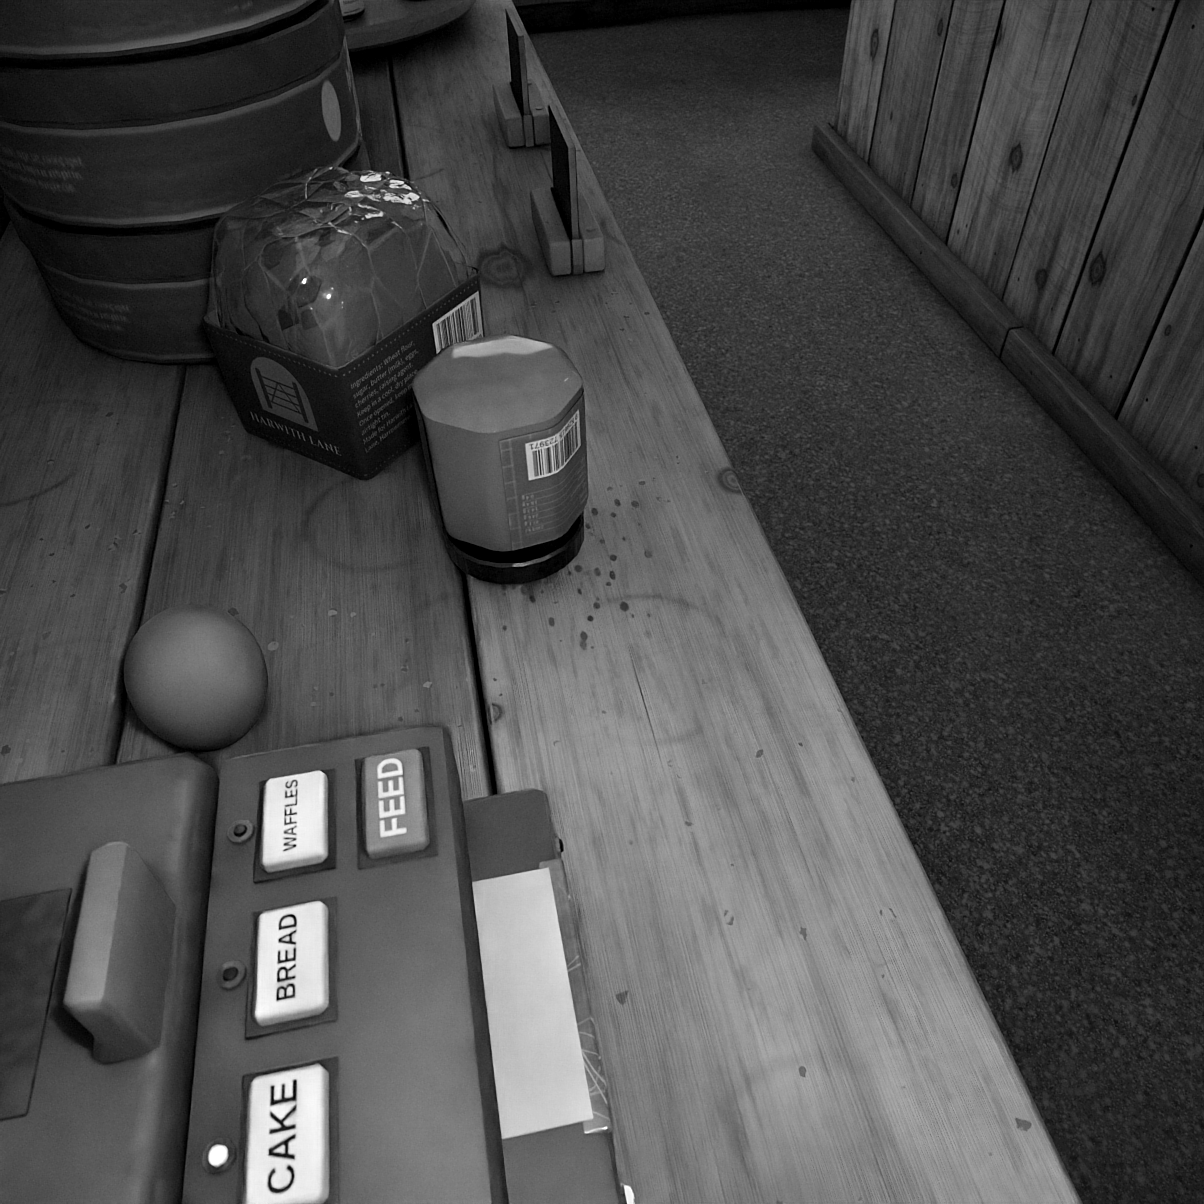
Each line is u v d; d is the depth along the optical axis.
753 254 1.967
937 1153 0.257
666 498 0.445
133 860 0.180
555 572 0.409
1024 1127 0.261
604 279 0.589
